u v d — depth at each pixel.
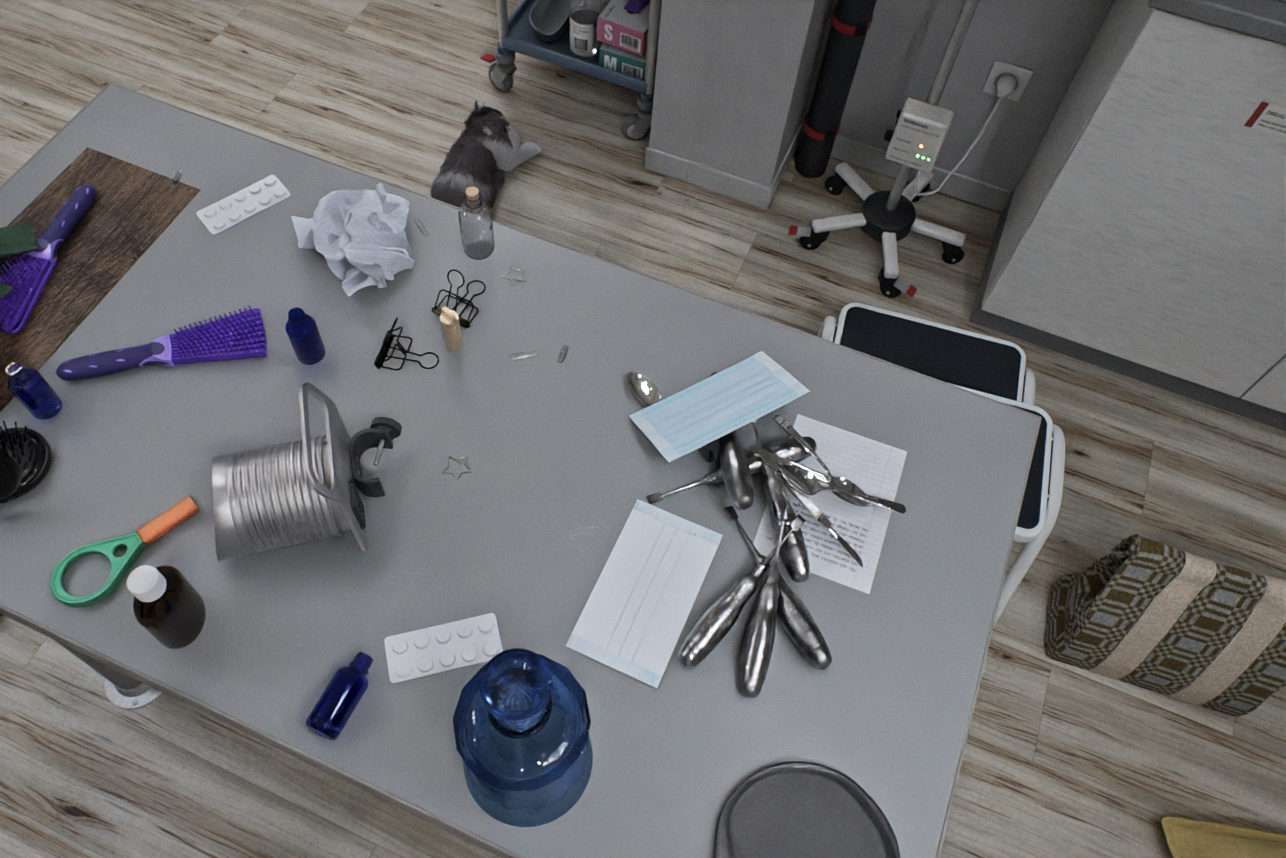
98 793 1.674
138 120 1.325
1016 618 1.898
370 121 2.536
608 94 2.622
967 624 0.998
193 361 1.122
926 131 2.012
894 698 0.956
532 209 2.400
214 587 0.989
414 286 1.197
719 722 0.938
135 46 2.651
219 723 1.741
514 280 1.207
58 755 1.703
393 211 1.210
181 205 1.249
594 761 0.915
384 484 1.056
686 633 0.983
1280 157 1.618
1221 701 1.770
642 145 2.528
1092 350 2.186
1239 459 2.104
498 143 2.351
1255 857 1.604
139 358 1.108
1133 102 1.645
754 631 0.954
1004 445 1.110
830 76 2.229
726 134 2.296
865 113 2.389
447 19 2.757
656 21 2.229
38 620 0.965
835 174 2.402
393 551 1.017
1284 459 2.108
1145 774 1.755
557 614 0.988
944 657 0.980
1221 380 2.039
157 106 1.341
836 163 2.520
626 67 2.382
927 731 0.941
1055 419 2.139
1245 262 1.798
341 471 0.938
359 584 0.997
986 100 2.231
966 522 1.058
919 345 1.994
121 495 1.038
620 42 2.334
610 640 0.973
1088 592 1.761
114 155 1.291
